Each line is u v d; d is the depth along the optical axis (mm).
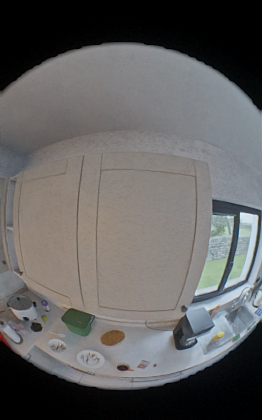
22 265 456
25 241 451
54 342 313
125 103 419
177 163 352
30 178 434
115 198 388
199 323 363
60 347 292
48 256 429
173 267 365
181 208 361
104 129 689
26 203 445
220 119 303
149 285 376
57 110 395
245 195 573
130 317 380
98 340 492
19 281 772
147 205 375
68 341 396
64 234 406
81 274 401
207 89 138
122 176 384
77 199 398
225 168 604
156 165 362
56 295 425
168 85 227
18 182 450
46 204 425
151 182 372
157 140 675
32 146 721
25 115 304
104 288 398
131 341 503
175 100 324
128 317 381
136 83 255
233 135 361
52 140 730
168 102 356
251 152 368
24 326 299
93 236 391
